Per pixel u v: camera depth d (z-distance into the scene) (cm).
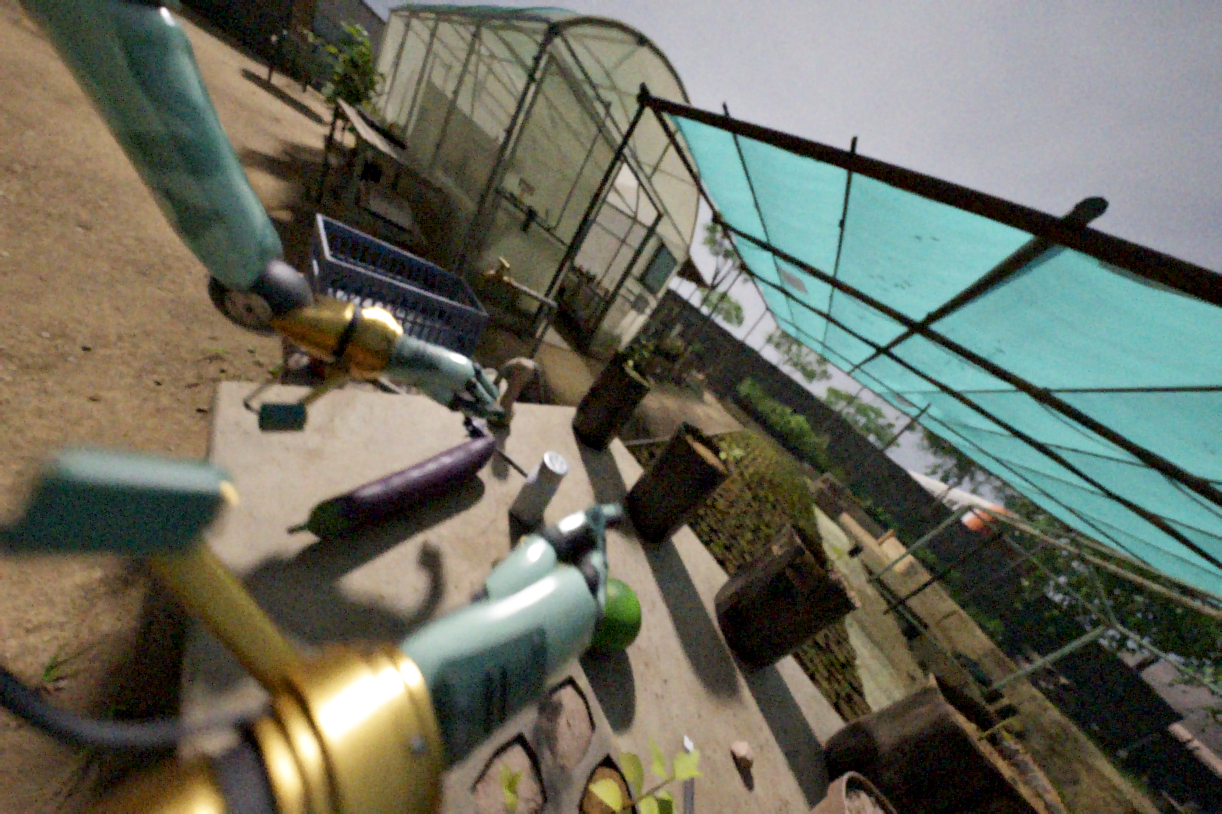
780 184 215.8
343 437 32.8
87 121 148.1
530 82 191.9
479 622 10.3
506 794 16.0
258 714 6.6
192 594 6.2
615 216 519.0
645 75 235.6
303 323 21.5
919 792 31.6
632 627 30.8
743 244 419.5
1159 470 194.7
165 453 75.9
